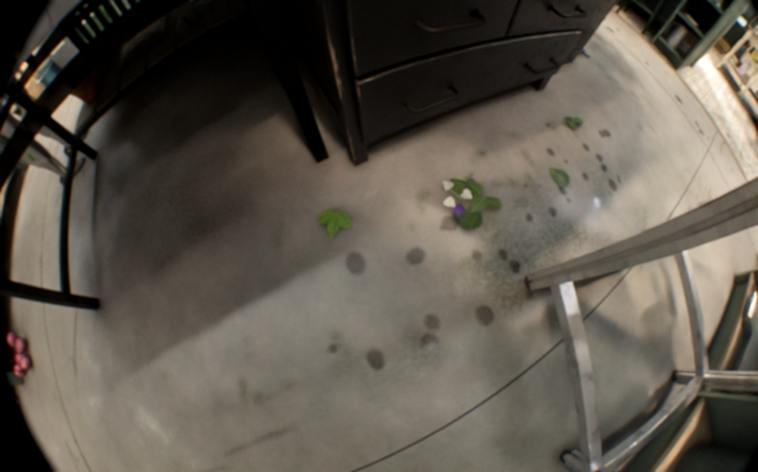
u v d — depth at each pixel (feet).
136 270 1.890
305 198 2.159
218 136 2.339
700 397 1.354
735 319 1.673
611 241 2.149
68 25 0.808
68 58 2.923
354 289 1.962
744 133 3.386
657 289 2.016
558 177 2.301
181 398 1.593
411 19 1.087
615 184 2.345
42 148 1.475
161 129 2.383
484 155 2.342
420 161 2.294
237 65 2.678
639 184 2.375
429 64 1.460
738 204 0.403
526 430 1.658
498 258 2.067
